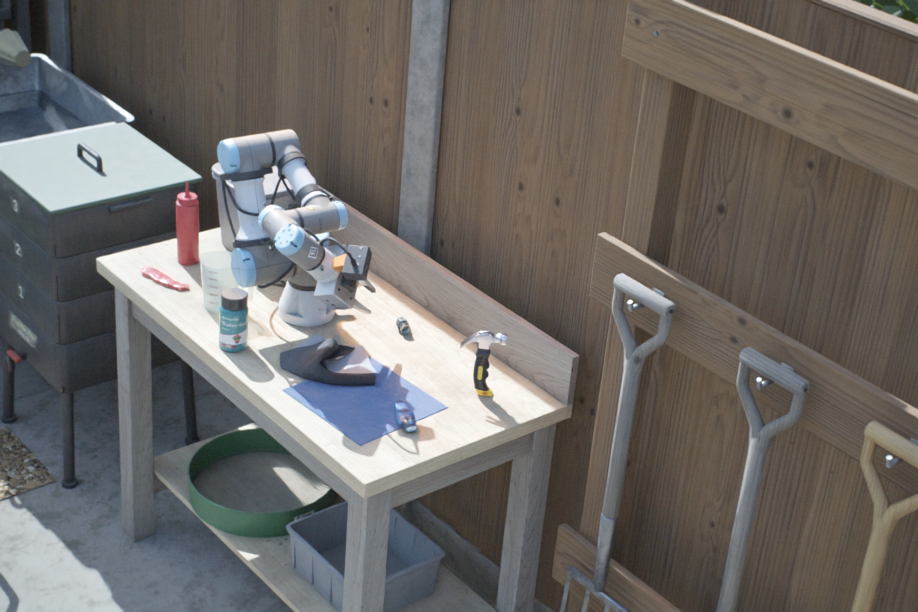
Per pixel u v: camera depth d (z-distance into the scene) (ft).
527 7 10.630
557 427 11.523
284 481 13.041
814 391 8.753
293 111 13.284
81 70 16.285
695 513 10.597
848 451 8.670
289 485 12.998
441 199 11.938
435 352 11.322
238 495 12.740
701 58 8.776
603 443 10.430
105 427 14.685
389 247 12.053
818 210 9.116
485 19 10.991
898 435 8.208
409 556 12.120
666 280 9.454
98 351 13.351
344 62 12.513
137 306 12.060
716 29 8.635
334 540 12.269
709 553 10.617
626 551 11.296
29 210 12.797
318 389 10.720
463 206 11.734
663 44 8.976
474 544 12.815
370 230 12.198
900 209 8.646
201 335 11.212
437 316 11.788
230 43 13.799
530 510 11.267
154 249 12.312
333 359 10.955
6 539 13.089
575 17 10.261
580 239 10.784
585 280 10.868
